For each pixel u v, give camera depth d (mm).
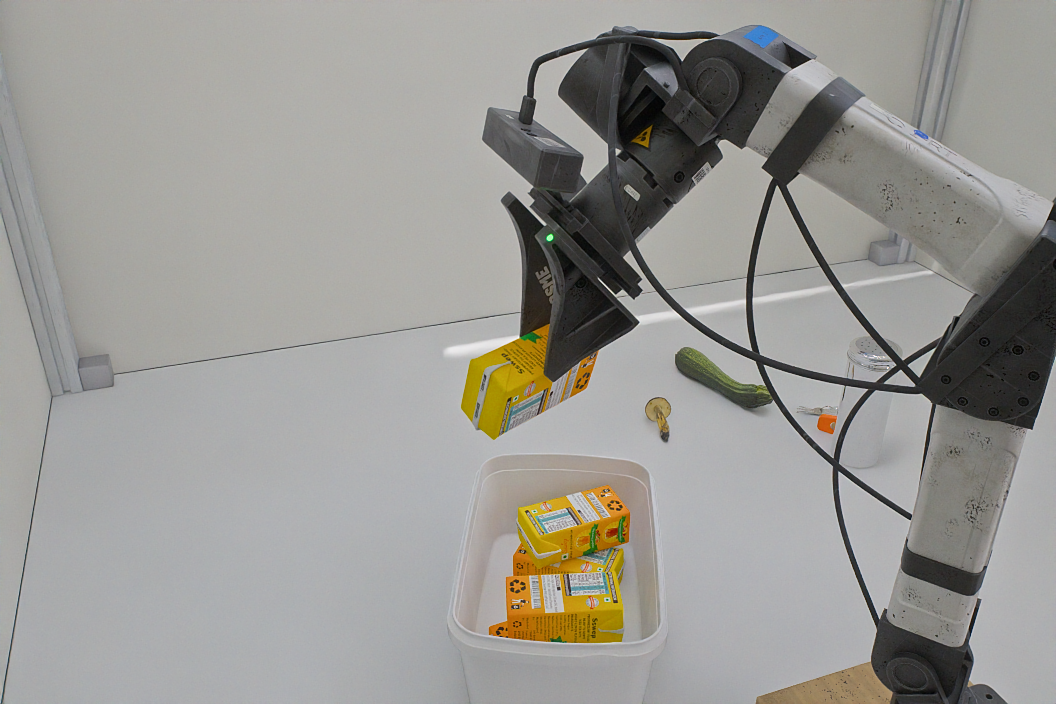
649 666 801
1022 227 549
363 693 854
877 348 1114
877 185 592
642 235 681
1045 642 916
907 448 1210
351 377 1360
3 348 1072
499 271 1507
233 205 1312
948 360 587
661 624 787
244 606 950
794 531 1062
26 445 1105
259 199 1321
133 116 1216
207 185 1288
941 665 698
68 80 1172
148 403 1292
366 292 1443
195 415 1266
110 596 961
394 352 1428
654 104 684
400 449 1199
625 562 1010
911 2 1547
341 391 1325
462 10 1301
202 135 1256
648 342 1464
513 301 1541
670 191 667
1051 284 539
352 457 1183
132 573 992
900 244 1732
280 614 941
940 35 1562
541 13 1341
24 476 1070
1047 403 1312
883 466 1175
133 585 976
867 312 1565
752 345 700
